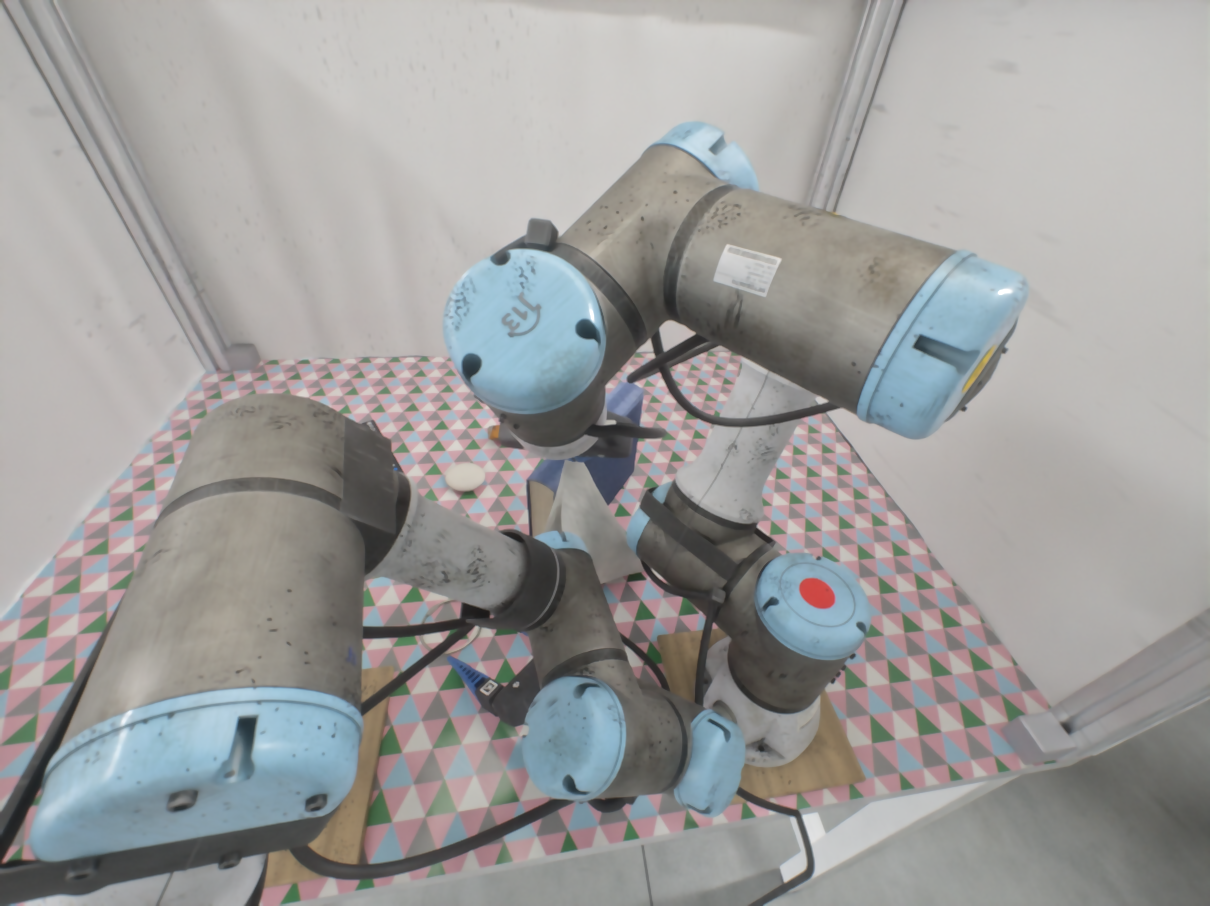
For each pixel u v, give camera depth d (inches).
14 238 23.32
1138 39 18.06
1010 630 24.07
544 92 30.08
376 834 17.11
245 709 5.32
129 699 5.17
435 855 11.40
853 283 6.41
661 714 12.70
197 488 7.42
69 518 25.35
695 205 7.92
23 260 23.72
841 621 15.10
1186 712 59.25
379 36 27.20
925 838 47.89
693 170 8.52
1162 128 17.56
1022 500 23.11
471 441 32.80
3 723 18.79
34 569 23.45
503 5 27.21
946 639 24.38
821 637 14.66
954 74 25.70
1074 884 46.08
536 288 7.46
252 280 34.34
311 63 27.51
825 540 28.60
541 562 13.01
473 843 11.66
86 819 4.67
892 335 6.10
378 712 19.70
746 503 17.29
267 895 15.77
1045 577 22.34
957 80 25.54
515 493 29.58
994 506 24.46
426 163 31.42
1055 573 21.89
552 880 43.57
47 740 5.55
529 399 7.47
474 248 35.44
